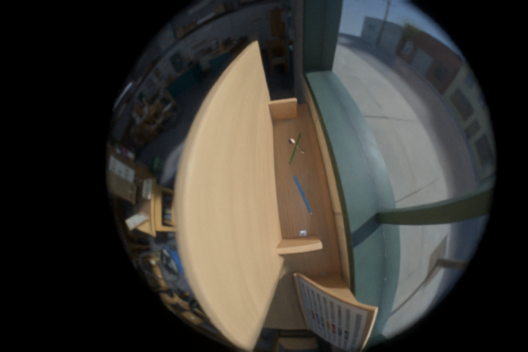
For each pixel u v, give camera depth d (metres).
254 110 0.268
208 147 0.095
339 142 0.377
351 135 0.389
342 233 0.328
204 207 0.076
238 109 0.171
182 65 2.479
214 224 0.083
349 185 0.323
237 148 0.165
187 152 0.071
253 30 2.364
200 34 1.368
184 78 1.936
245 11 1.313
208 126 0.094
